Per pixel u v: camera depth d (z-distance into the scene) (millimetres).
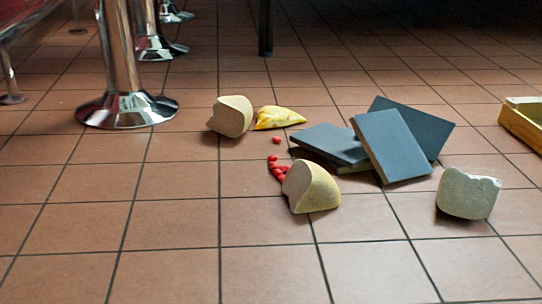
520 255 816
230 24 2152
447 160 1100
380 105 1103
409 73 1622
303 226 874
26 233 841
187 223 875
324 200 904
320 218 897
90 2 2492
